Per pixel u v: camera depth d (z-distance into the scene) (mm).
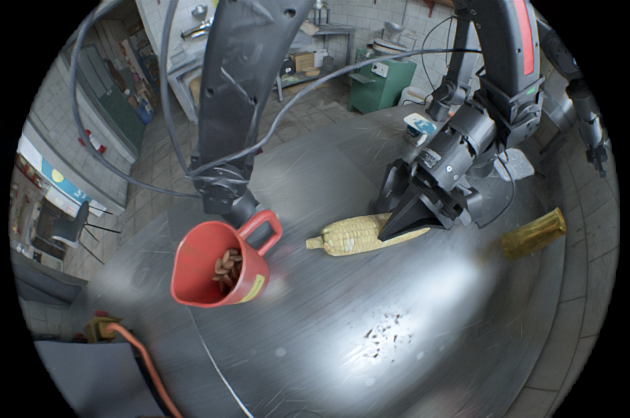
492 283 211
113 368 79
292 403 157
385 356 184
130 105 1631
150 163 1552
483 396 105
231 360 181
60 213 977
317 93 1944
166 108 68
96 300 181
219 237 184
